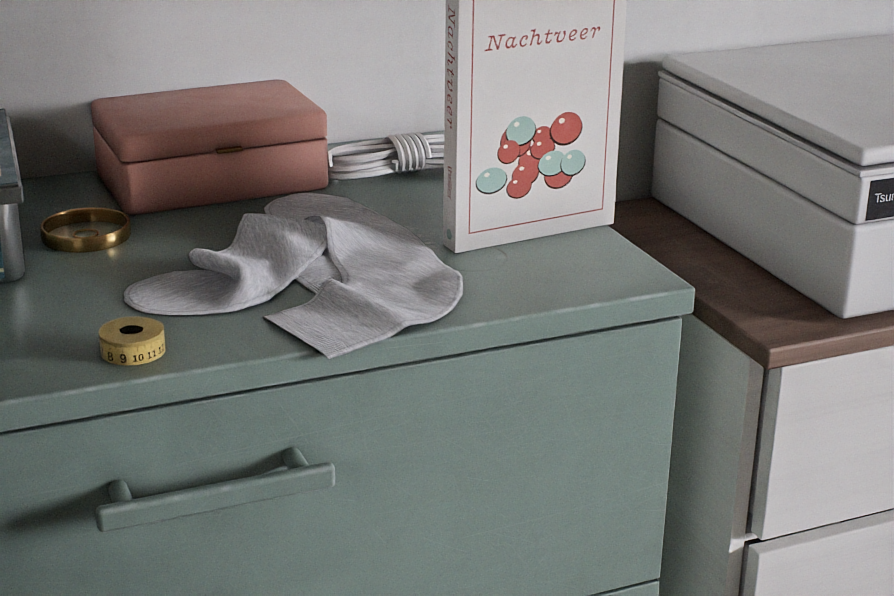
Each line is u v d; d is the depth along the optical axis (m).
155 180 1.194
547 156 1.140
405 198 1.246
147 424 0.954
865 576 1.375
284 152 1.233
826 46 1.508
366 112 1.403
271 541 1.027
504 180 1.129
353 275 1.075
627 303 1.059
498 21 1.073
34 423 0.916
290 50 1.350
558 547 1.132
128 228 1.151
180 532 0.995
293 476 0.966
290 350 0.974
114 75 1.296
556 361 1.062
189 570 1.010
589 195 1.173
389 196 1.250
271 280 1.071
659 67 1.510
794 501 1.298
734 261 1.386
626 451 1.121
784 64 1.439
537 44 1.097
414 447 1.043
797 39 1.563
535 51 1.098
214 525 1.004
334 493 1.032
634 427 1.114
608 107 1.150
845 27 1.581
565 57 1.113
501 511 1.096
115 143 1.186
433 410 1.037
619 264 1.116
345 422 1.012
